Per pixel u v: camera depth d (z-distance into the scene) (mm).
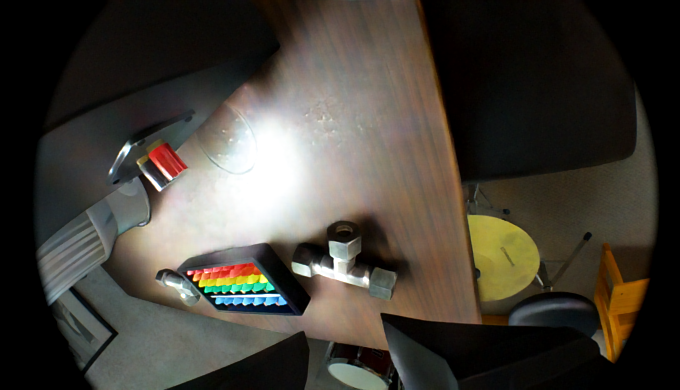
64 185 101
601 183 884
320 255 229
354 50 139
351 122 163
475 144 301
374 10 125
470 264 194
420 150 158
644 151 757
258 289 288
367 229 209
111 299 732
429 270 211
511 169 300
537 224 1070
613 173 848
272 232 254
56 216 127
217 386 59
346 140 172
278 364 88
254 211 246
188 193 268
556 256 1118
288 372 92
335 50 143
